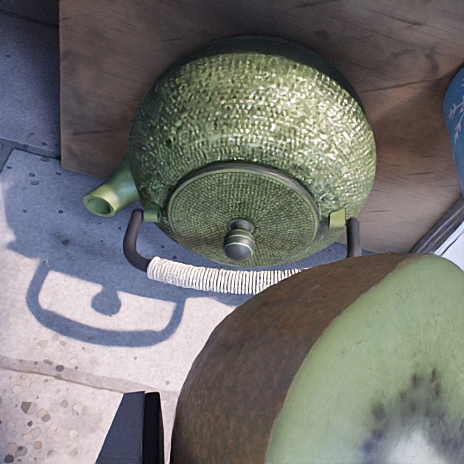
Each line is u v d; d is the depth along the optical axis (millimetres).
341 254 511
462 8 315
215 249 342
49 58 572
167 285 434
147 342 398
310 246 342
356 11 324
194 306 429
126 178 338
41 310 390
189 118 285
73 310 397
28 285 400
